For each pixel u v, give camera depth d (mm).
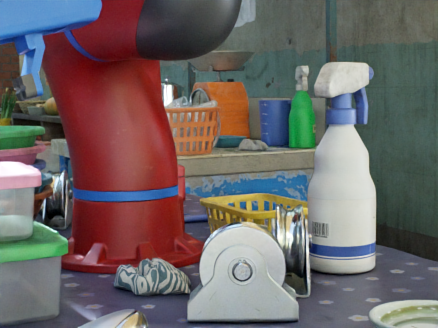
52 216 1228
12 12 552
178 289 801
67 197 1220
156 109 957
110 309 753
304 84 2253
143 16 763
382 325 613
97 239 937
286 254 797
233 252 694
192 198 1536
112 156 929
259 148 2216
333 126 890
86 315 733
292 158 2212
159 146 950
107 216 933
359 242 875
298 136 2278
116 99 928
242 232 698
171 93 2687
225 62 2520
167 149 963
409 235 2970
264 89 3929
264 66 3916
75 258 942
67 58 883
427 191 2863
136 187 933
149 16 760
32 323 708
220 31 777
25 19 557
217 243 699
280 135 2411
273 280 696
